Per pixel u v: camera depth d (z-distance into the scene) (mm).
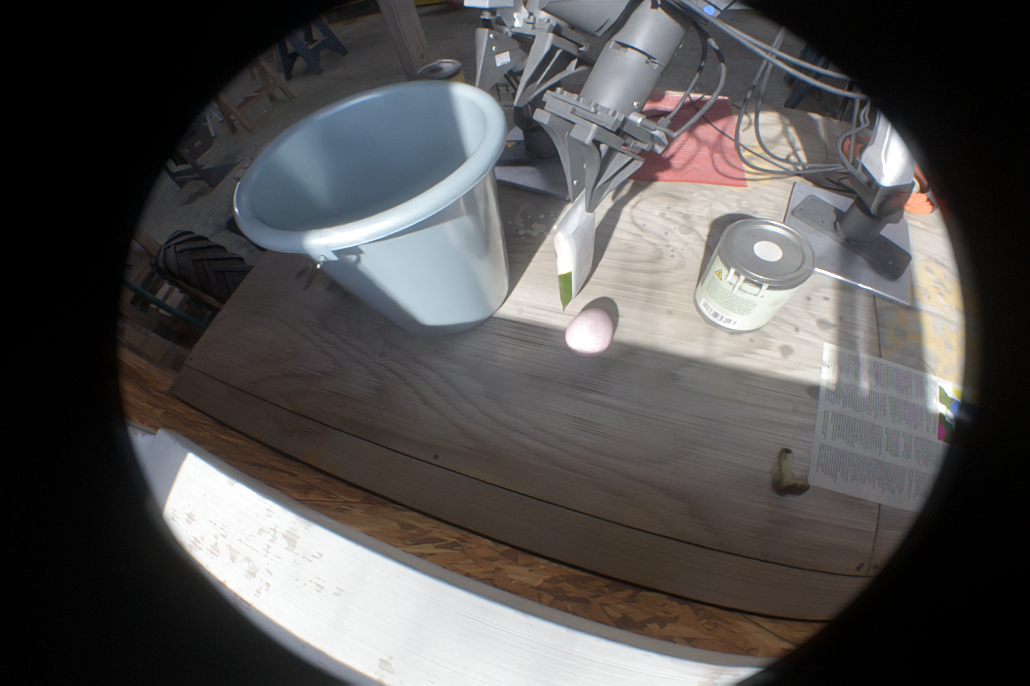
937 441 377
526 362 496
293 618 167
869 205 428
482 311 498
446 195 282
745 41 204
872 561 329
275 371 532
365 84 3212
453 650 157
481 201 354
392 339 537
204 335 586
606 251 575
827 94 2457
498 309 543
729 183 621
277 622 165
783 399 434
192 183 2808
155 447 225
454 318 474
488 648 156
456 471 436
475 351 512
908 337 451
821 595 325
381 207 518
